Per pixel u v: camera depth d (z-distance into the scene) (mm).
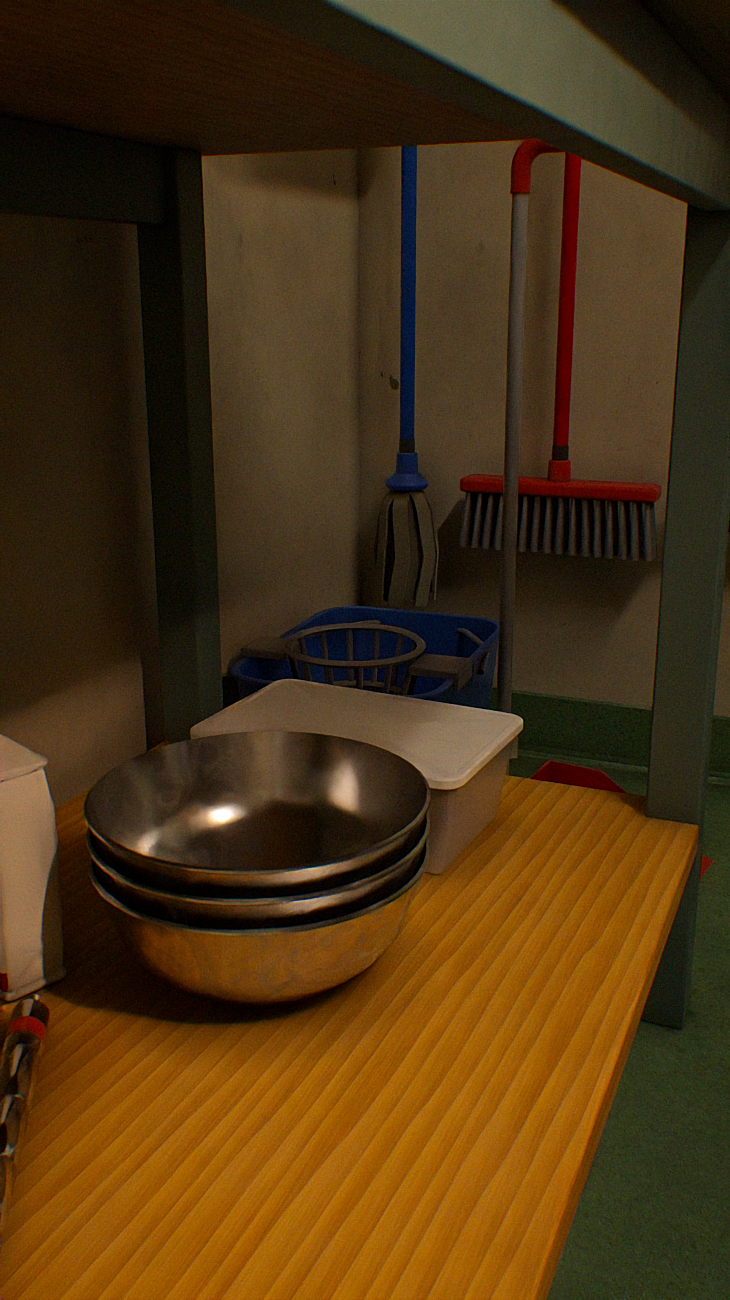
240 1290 598
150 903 764
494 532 1725
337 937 769
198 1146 698
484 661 1529
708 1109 1063
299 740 962
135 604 1320
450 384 1772
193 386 1213
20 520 1124
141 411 1291
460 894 987
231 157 1408
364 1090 746
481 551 1822
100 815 853
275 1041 795
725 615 1705
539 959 891
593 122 505
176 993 849
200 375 1223
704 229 979
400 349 1723
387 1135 706
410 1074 761
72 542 1202
